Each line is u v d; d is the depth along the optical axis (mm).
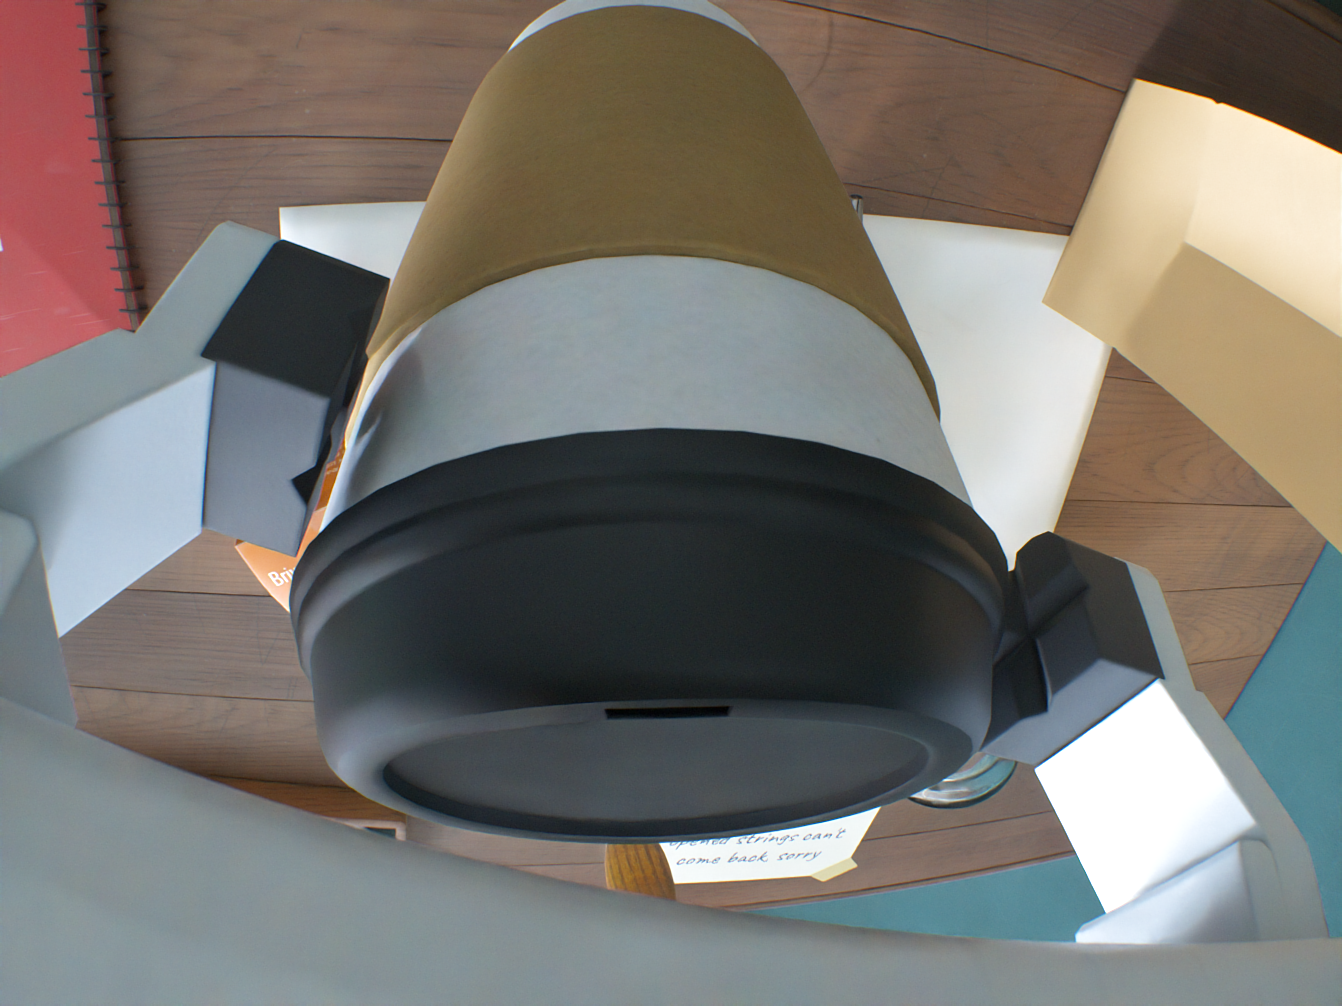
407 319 77
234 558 372
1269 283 276
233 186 291
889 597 61
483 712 56
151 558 61
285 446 60
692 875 559
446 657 57
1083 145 345
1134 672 76
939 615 64
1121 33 319
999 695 86
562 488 58
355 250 314
